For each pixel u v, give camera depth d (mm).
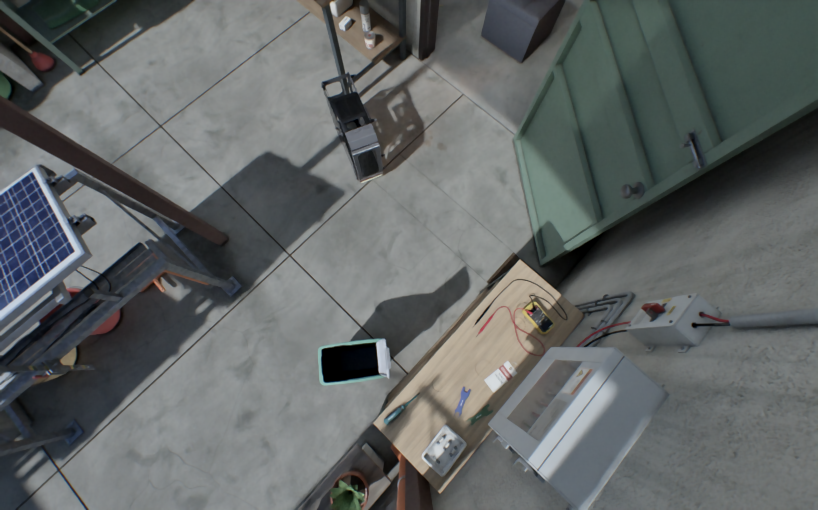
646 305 866
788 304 638
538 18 2357
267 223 2385
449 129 2579
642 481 608
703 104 1041
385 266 2314
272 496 1973
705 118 1029
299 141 2546
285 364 2154
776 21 843
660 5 1135
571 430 694
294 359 2161
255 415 2079
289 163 2501
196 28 2798
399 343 2190
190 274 1820
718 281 870
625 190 1308
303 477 1998
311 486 1987
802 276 661
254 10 2848
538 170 2263
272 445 2039
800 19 795
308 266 2311
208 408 2087
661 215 1636
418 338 2198
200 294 2259
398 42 2529
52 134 1184
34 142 1162
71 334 1531
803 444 450
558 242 2092
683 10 1090
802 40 796
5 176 2461
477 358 1401
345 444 2043
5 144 2525
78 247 1253
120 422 2065
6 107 1049
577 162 1725
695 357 733
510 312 1445
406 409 1351
